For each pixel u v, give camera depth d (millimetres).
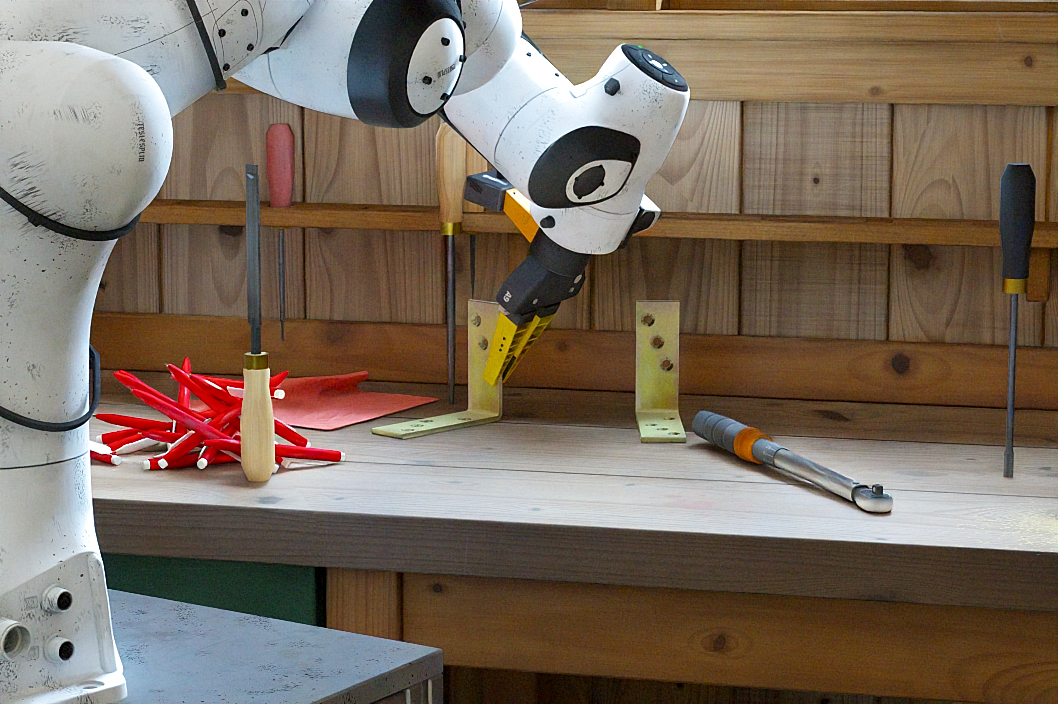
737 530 1821
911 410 2318
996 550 1763
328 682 1478
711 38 2310
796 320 2380
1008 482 1992
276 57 1657
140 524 1920
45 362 1419
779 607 1848
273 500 1920
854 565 1789
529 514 1873
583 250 2130
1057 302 2319
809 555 1795
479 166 2379
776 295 2381
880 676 1838
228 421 2044
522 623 1899
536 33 2347
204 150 2501
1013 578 1762
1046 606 1759
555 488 1967
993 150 2311
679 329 2411
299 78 1656
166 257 2528
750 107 2359
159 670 1502
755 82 2339
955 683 1825
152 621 1615
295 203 2466
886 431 2212
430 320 2469
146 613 1635
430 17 1632
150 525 1918
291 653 1540
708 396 2391
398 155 2451
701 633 1866
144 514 1918
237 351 2501
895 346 2340
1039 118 2297
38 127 1343
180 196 2514
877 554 1783
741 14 2298
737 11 2333
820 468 1960
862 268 2357
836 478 1930
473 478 2005
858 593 1791
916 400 2343
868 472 2031
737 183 2375
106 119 1348
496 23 1799
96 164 1348
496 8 1794
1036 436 2189
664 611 1870
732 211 2380
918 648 1827
